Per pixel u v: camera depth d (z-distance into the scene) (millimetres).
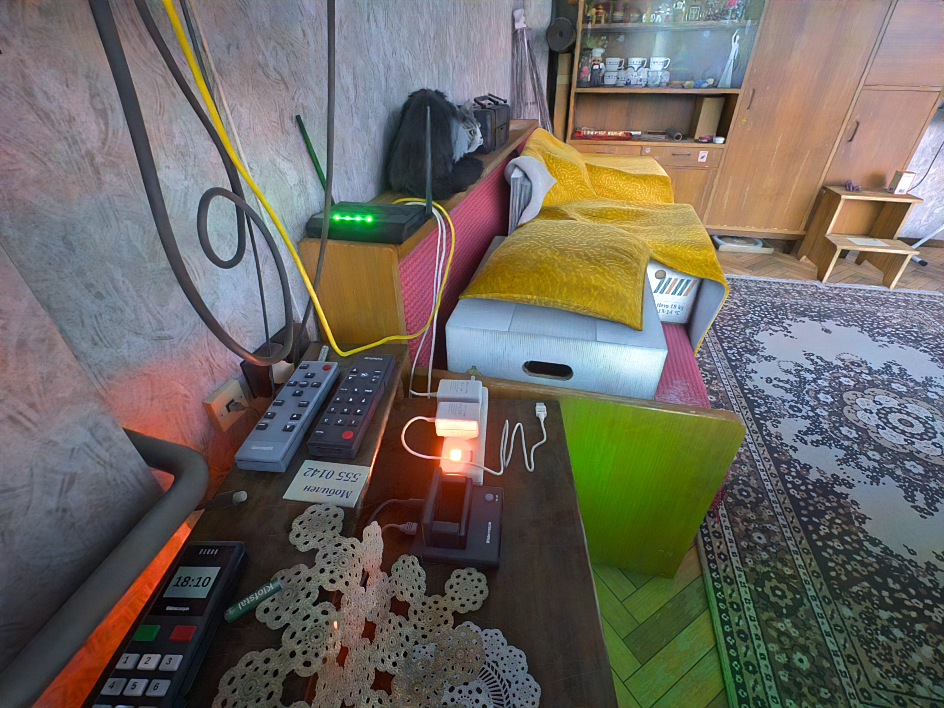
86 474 309
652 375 729
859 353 1730
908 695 784
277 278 677
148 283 469
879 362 1676
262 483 433
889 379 1584
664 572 947
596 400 728
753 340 1824
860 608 917
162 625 299
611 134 2579
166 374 505
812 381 1583
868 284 2284
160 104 454
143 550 307
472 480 519
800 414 1436
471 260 1146
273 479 437
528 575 464
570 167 1429
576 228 921
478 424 571
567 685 379
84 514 310
